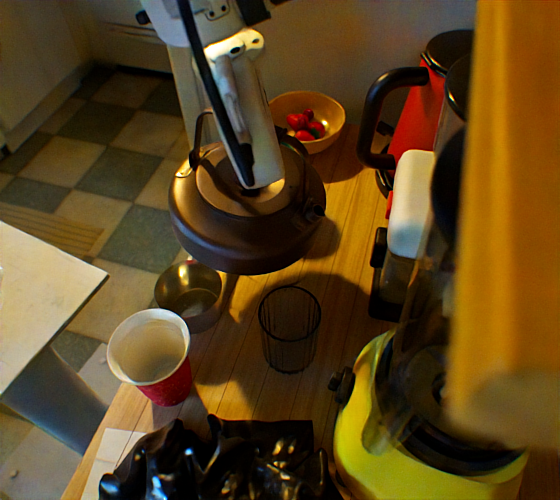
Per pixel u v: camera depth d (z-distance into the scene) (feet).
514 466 1.114
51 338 2.239
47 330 2.261
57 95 7.736
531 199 0.237
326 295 1.943
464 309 0.253
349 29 2.496
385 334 1.408
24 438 4.443
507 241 0.222
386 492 1.257
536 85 0.302
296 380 1.712
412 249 1.437
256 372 1.735
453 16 2.283
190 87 3.149
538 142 0.266
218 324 1.868
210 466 1.356
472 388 0.208
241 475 1.404
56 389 2.979
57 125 7.564
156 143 7.214
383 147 2.537
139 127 7.481
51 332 2.253
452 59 1.758
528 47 0.332
